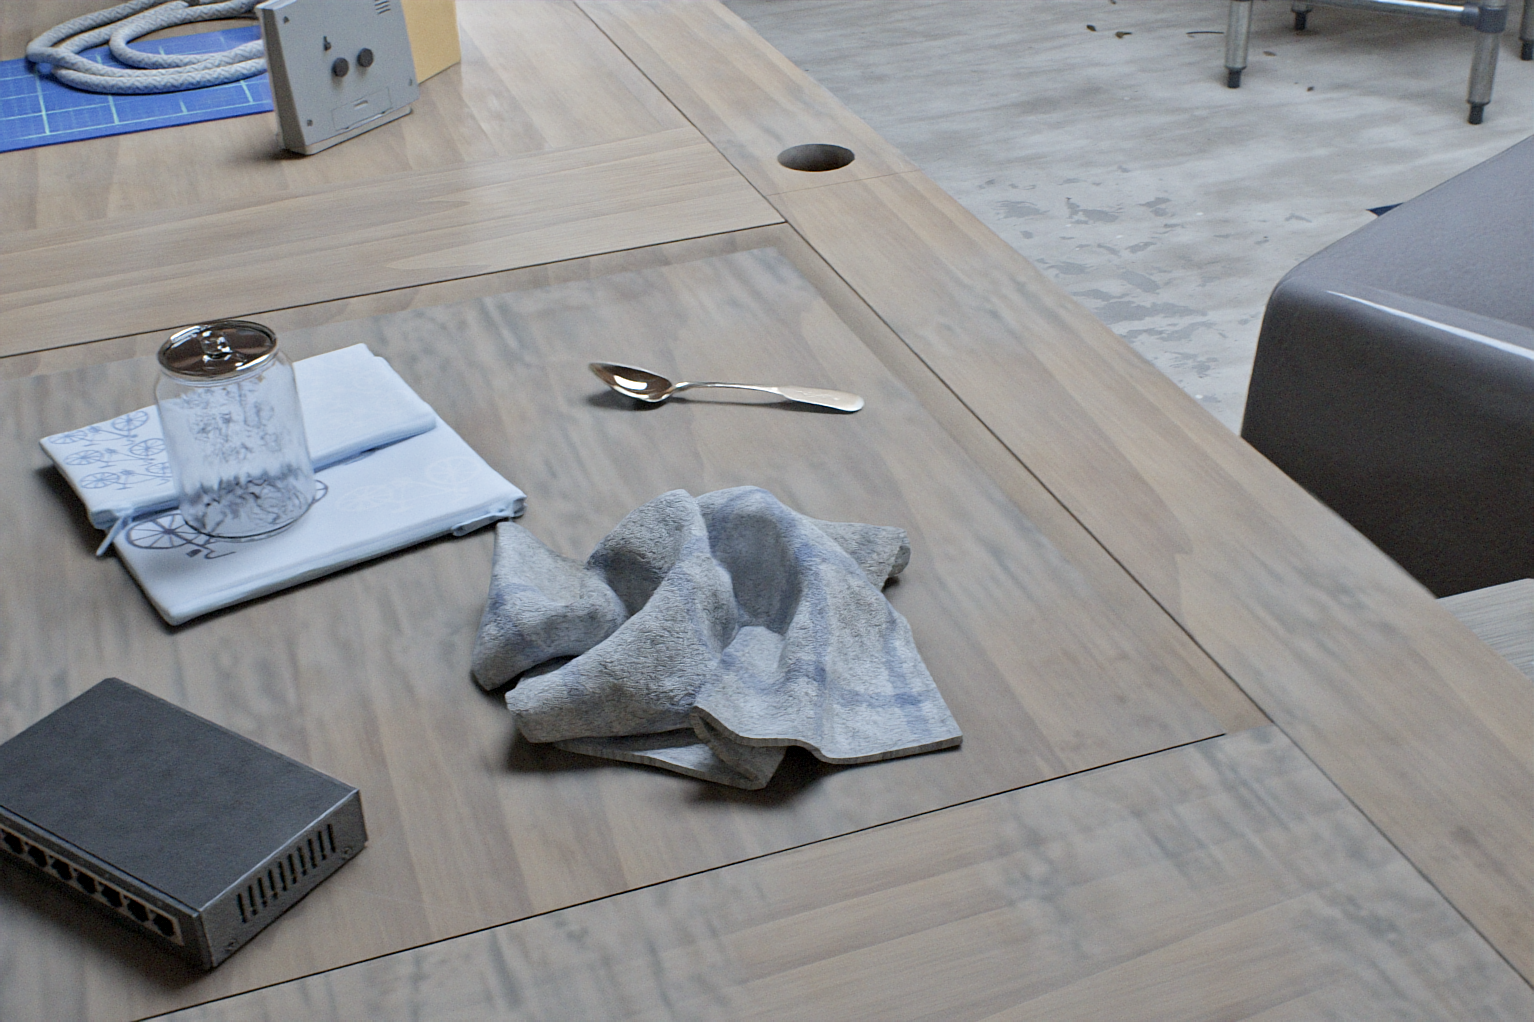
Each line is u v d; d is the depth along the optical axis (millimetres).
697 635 799
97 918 729
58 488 1006
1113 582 888
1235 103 3528
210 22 1688
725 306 1164
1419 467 1141
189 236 1259
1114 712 814
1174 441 986
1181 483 951
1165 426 1000
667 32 1586
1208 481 952
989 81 3676
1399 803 744
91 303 1176
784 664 792
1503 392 1088
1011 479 971
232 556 924
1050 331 1098
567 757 802
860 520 952
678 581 804
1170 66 3712
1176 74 3672
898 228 1229
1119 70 3703
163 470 983
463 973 684
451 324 1156
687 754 791
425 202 1294
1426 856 718
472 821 769
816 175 1310
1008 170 3292
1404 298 1145
